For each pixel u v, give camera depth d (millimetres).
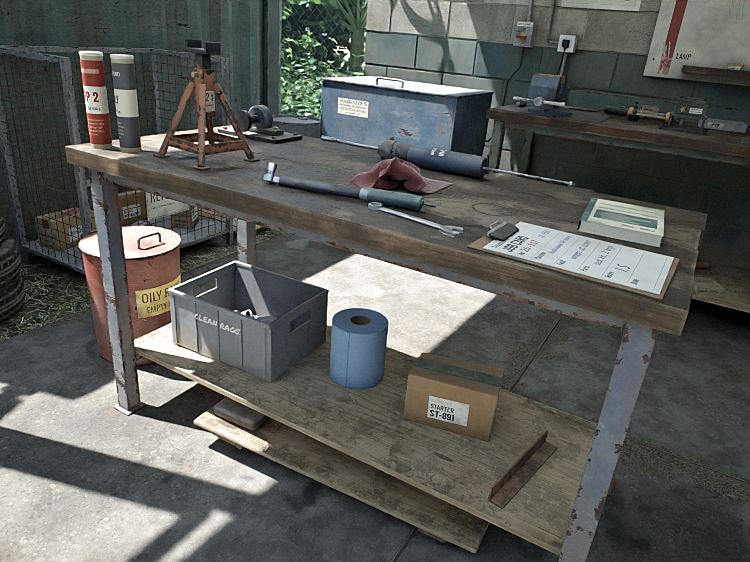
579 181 3337
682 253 1104
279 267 3072
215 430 1689
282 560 1403
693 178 3032
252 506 1551
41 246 2755
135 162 1420
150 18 3203
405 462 1437
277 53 4146
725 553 1531
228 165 1468
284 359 1735
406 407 1578
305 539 1465
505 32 3287
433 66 3568
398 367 1841
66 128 2976
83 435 1754
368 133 3201
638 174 3165
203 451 1731
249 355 1705
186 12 3399
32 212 2931
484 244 1048
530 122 2690
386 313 2672
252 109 1835
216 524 1487
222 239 3404
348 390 1703
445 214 1220
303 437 1689
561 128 2627
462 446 1510
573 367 2356
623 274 960
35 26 2728
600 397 2169
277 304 1990
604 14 3005
